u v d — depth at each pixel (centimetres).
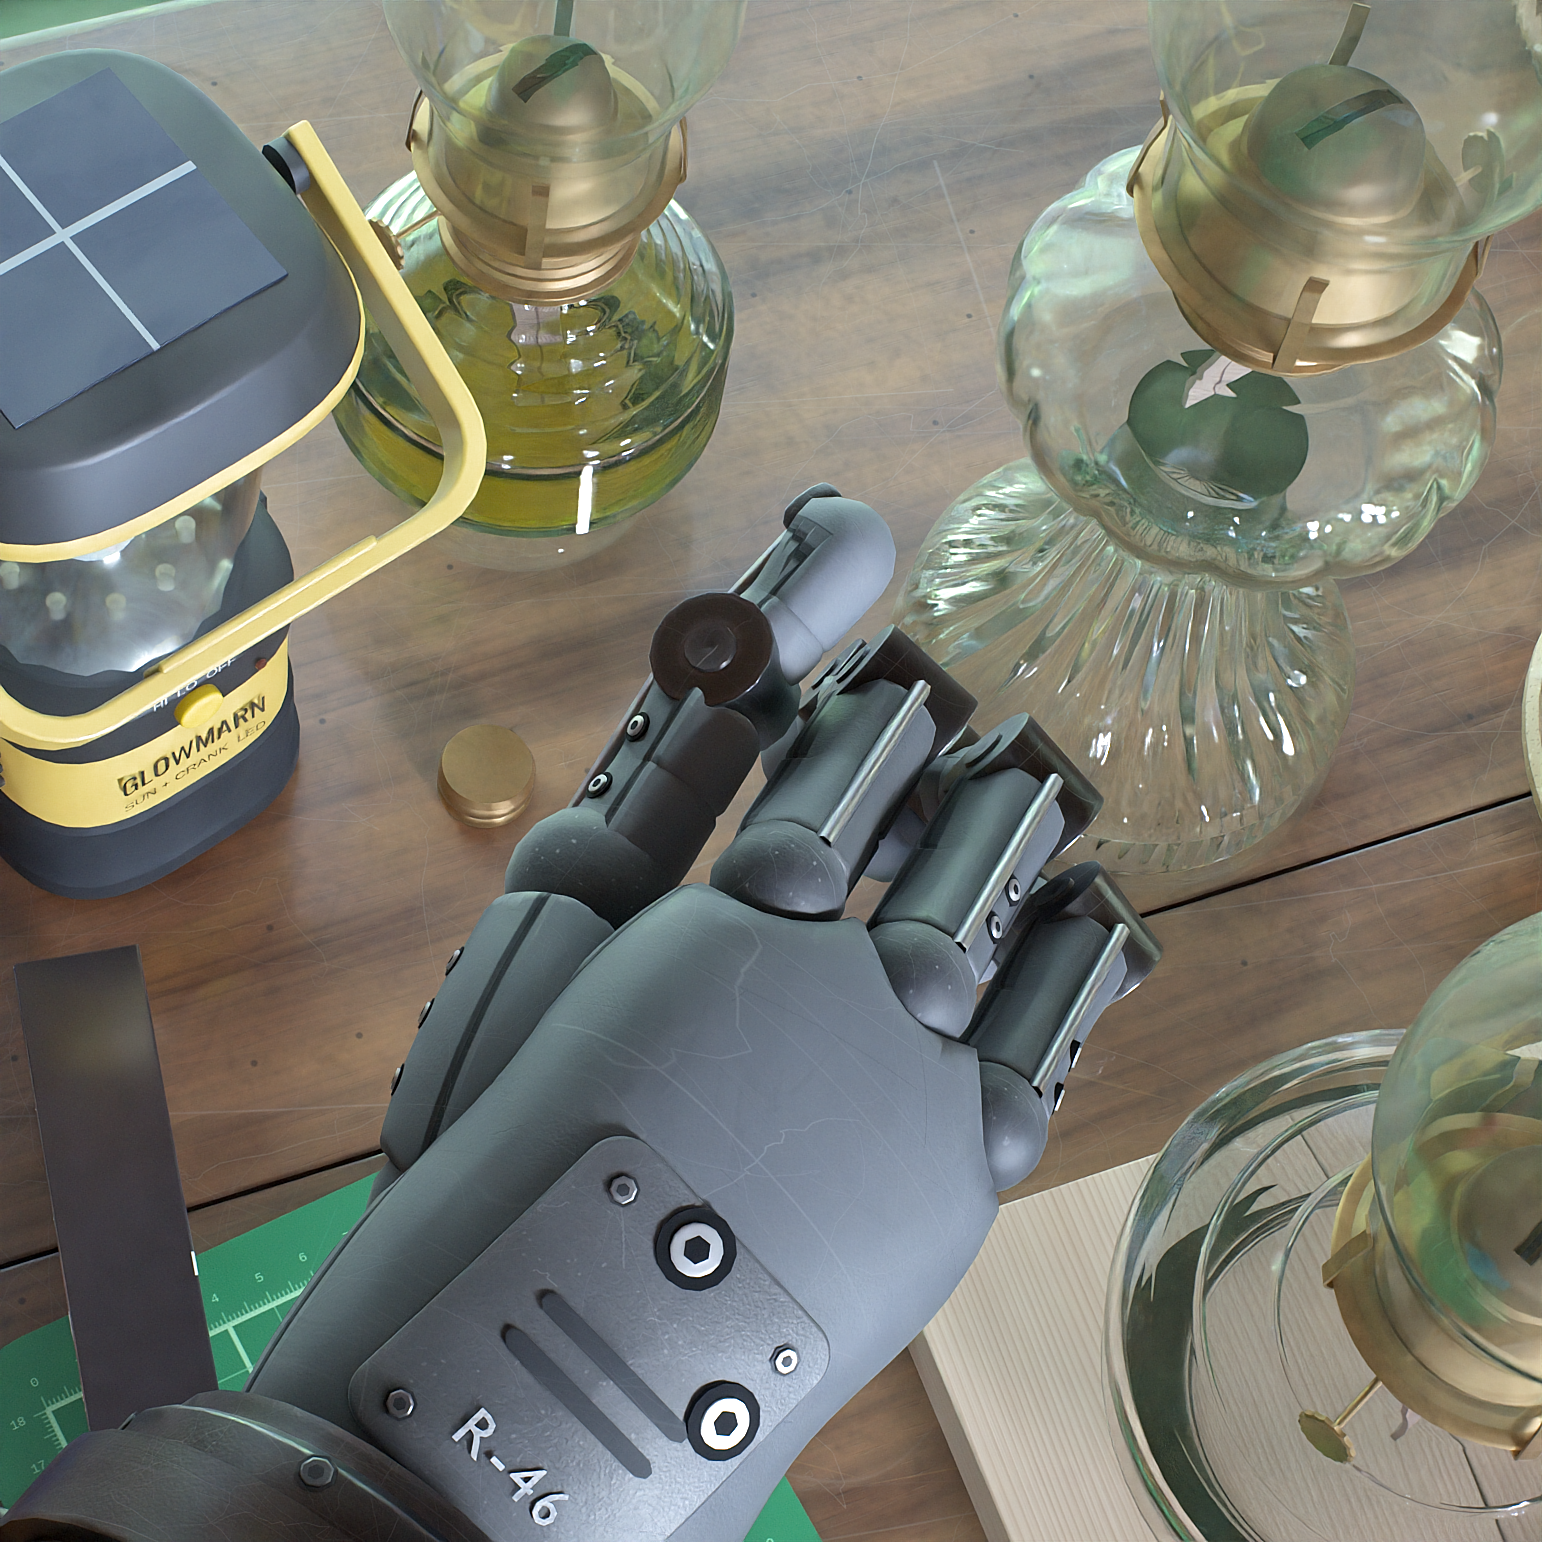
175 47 107.2
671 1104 34.5
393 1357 33.9
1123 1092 93.7
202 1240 88.7
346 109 106.8
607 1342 33.9
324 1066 91.4
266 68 107.2
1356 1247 75.6
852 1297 34.9
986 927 36.9
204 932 92.9
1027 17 111.7
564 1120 34.4
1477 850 98.6
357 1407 33.8
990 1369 87.4
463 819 95.1
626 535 100.4
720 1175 34.4
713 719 37.2
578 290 90.3
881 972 35.5
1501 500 104.6
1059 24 111.7
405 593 98.7
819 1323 34.8
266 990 92.3
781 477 102.0
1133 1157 92.8
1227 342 81.2
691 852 37.3
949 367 104.6
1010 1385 87.2
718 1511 34.7
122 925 92.7
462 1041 35.5
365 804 95.3
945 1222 35.4
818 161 107.9
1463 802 99.3
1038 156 109.0
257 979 92.4
